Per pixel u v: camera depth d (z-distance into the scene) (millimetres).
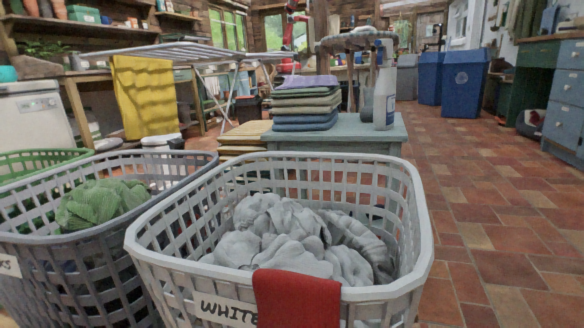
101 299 424
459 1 7351
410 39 8650
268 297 263
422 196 400
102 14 3060
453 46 7524
